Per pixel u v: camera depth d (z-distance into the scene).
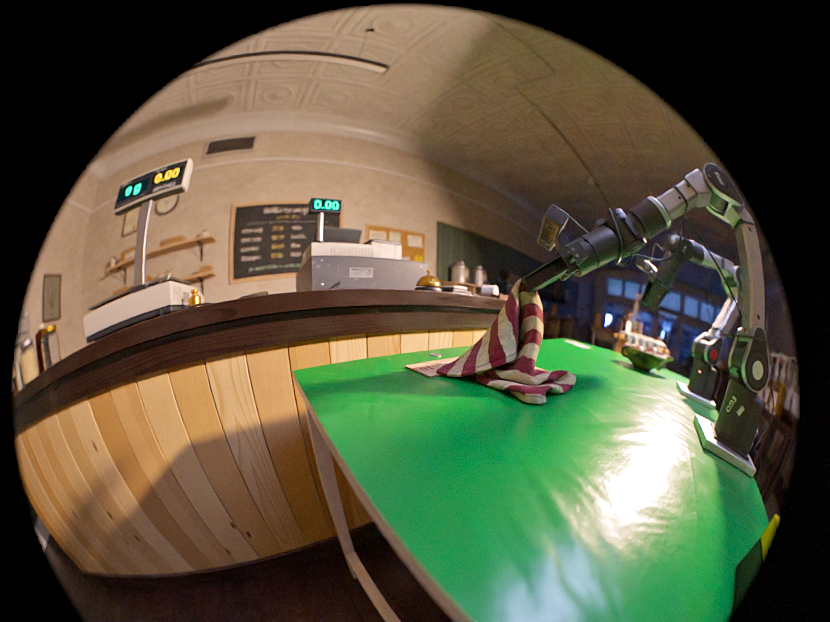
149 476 0.337
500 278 3.438
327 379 0.345
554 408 0.260
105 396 0.227
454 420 0.234
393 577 0.695
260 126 0.966
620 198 1.764
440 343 0.707
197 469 0.423
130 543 0.285
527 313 0.312
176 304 0.401
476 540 0.108
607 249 0.218
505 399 0.285
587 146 1.053
